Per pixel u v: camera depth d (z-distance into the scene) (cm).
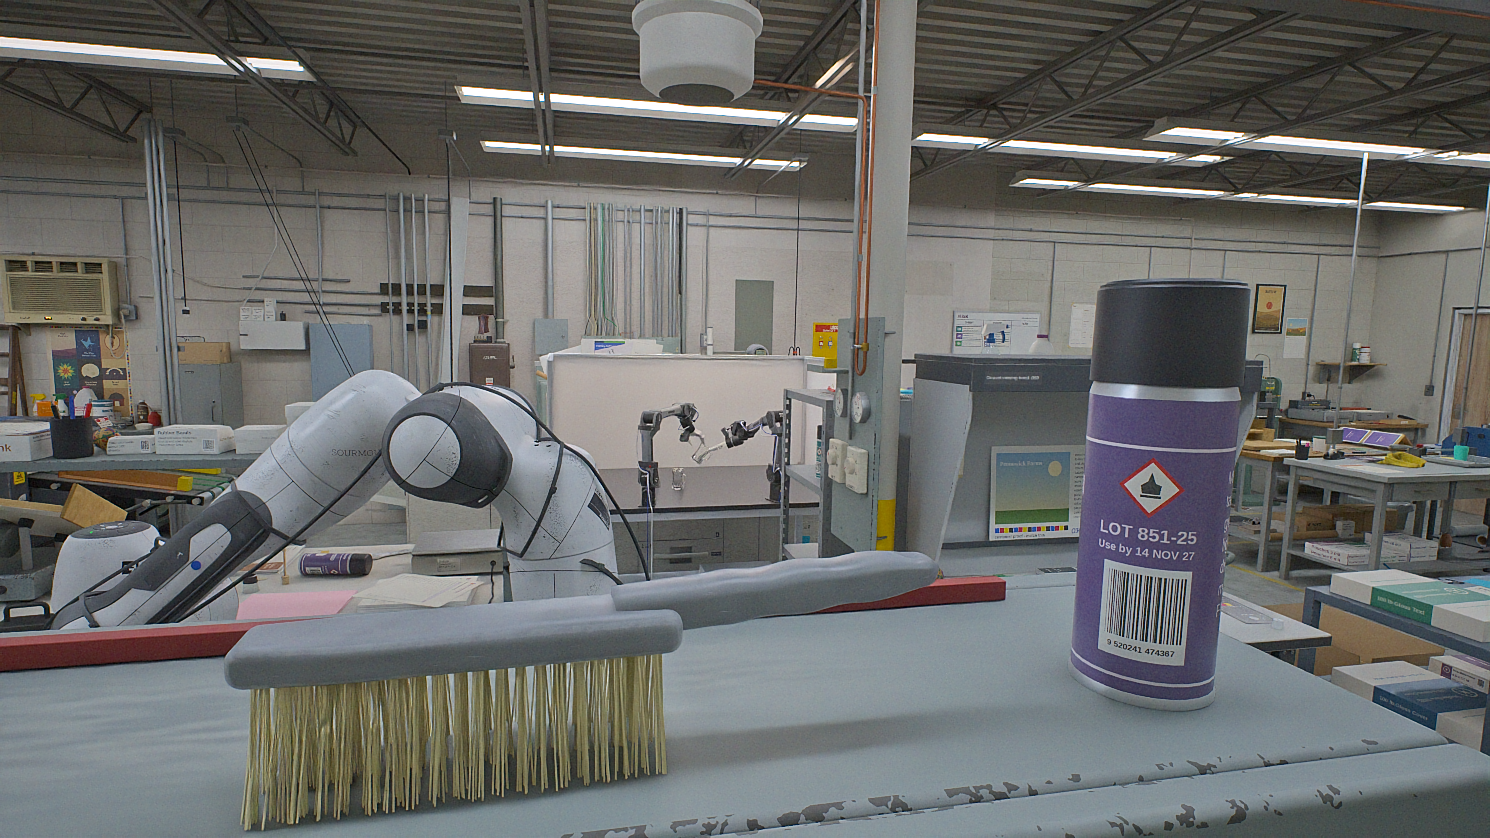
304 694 27.1
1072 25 397.9
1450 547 512.7
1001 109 526.3
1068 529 234.3
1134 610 35.7
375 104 562.0
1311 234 813.6
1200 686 35.7
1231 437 34.6
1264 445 569.2
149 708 34.1
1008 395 226.9
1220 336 33.6
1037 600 50.1
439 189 628.6
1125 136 599.7
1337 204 736.0
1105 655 36.8
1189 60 358.4
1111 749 32.0
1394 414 819.5
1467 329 758.0
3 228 568.9
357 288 624.4
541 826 26.4
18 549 220.0
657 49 187.7
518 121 600.3
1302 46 423.5
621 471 439.8
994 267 741.0
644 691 30.3
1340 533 569.4
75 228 578.5
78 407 576.5
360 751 29.2
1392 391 821.4
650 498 351.7
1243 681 38.7
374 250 623.8
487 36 433.5
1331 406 845.8
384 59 466.2
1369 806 29.5
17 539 218.8
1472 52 429.5
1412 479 470.4
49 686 36.0
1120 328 35.4
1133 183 659.1
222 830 25.9
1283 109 535.5
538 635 28.6
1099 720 34.5
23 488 368.0
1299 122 457.4
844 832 26.4
